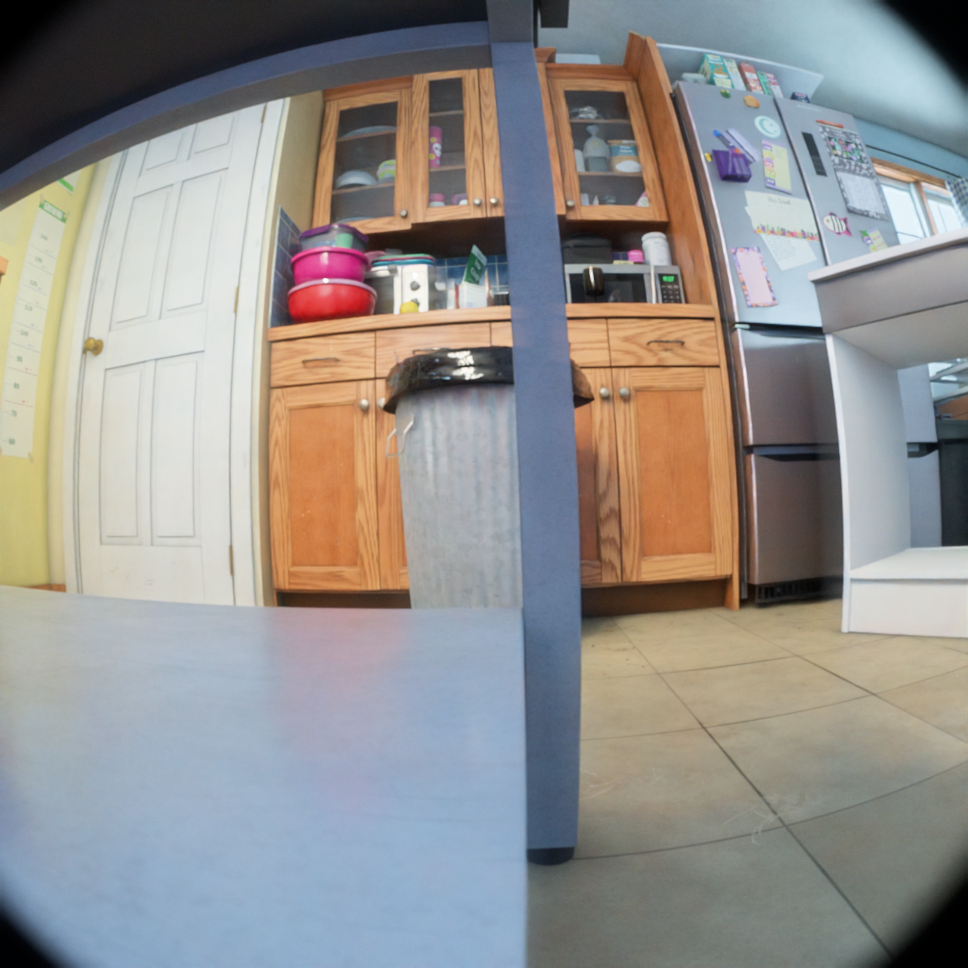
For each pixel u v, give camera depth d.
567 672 0.434
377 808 0.135
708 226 1.638
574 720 0.432
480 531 1.187
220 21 0.413
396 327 1.701
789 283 1.521
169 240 1.740
